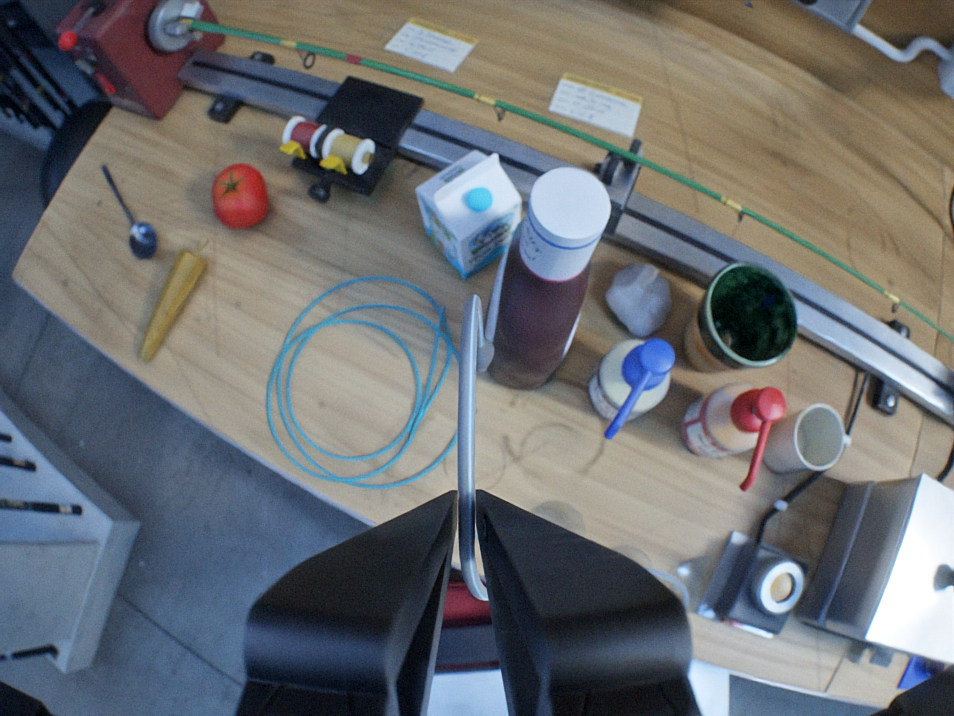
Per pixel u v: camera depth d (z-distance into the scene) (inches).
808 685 15.77
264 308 20.69
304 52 24.06
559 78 22.90
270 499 53.32
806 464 15.59
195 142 23.03
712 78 22.78
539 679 3.66
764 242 20.54
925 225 20.51
